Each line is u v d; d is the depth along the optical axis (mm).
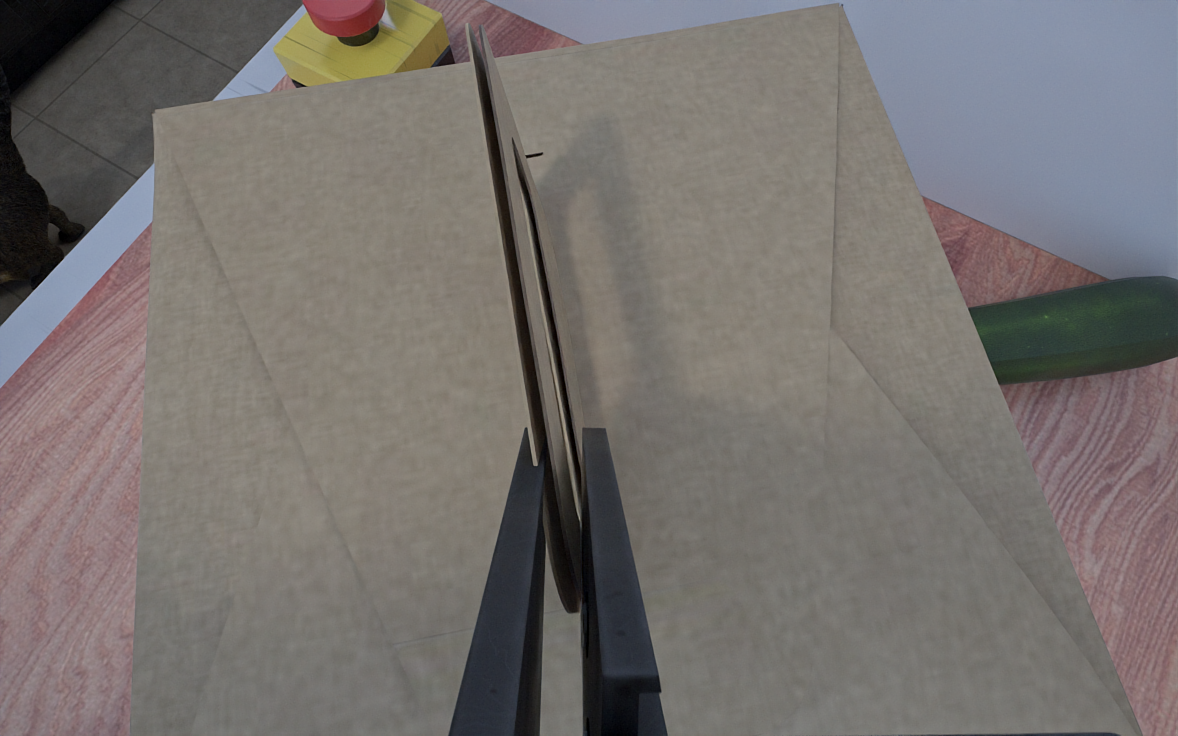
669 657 152
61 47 1352
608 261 189
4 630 299
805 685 150
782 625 154
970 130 322
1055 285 356
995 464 176
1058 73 276
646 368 176
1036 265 360
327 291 186
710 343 179
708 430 170
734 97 212
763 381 175
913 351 186
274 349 180
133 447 327
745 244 190
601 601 61
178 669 161
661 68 219
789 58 219
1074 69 272
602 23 387
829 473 166
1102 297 301
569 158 204
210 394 184
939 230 367
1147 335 297
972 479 175
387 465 167
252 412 181
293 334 181
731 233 192
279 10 1386
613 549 71
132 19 1379
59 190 1240
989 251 363
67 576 307
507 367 177
